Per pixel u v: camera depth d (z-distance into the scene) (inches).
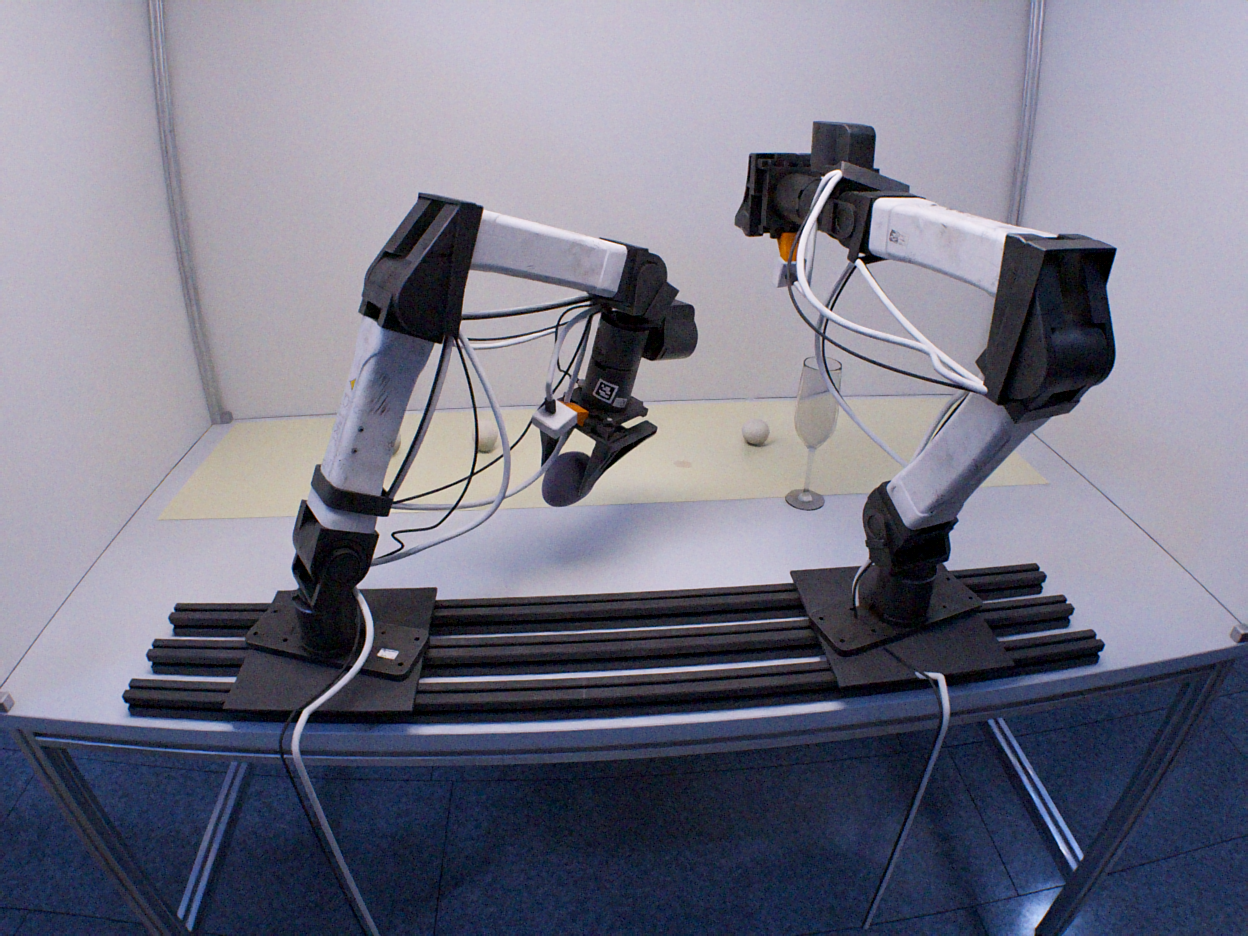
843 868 53.11
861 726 30.38
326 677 28.10
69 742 27.49
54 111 31.11
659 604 33.01
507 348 53.31
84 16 32.40
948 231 23.88
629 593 33.71
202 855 43.01
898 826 56.31
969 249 23.13
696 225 50.38
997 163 49.61
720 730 28.78
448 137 46.14
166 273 45.39
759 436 48.62
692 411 54.46
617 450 34.04
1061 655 29.65
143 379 42.79
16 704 26.61
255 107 43.61
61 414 33.89
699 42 44.67
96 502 37.15
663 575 36.94
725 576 36.85
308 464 47.09
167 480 45.14
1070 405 22.51
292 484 44.72
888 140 48.48
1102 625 32.62
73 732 26.69
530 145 46.92
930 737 64.74
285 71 42.80
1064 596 32.88
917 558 30.23
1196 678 31.85
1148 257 37.97
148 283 43.03
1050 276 20.20
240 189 46.01
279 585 35.63
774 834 56.28
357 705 26.85
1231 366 32.35
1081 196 43.56
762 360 55.44
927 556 30.35
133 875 33.18
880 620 30.88
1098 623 32.77
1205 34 30.57
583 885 52.25
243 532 39.85
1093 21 39.04
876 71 46.19
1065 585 35.57
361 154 46.01
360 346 26.30
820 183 28.47
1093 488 44.49
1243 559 31.91
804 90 46.57
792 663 29.57
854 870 52.88
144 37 38.92
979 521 41.17
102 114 35.64
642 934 48.60
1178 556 36.88
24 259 30.08
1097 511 41.97
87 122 34.25
